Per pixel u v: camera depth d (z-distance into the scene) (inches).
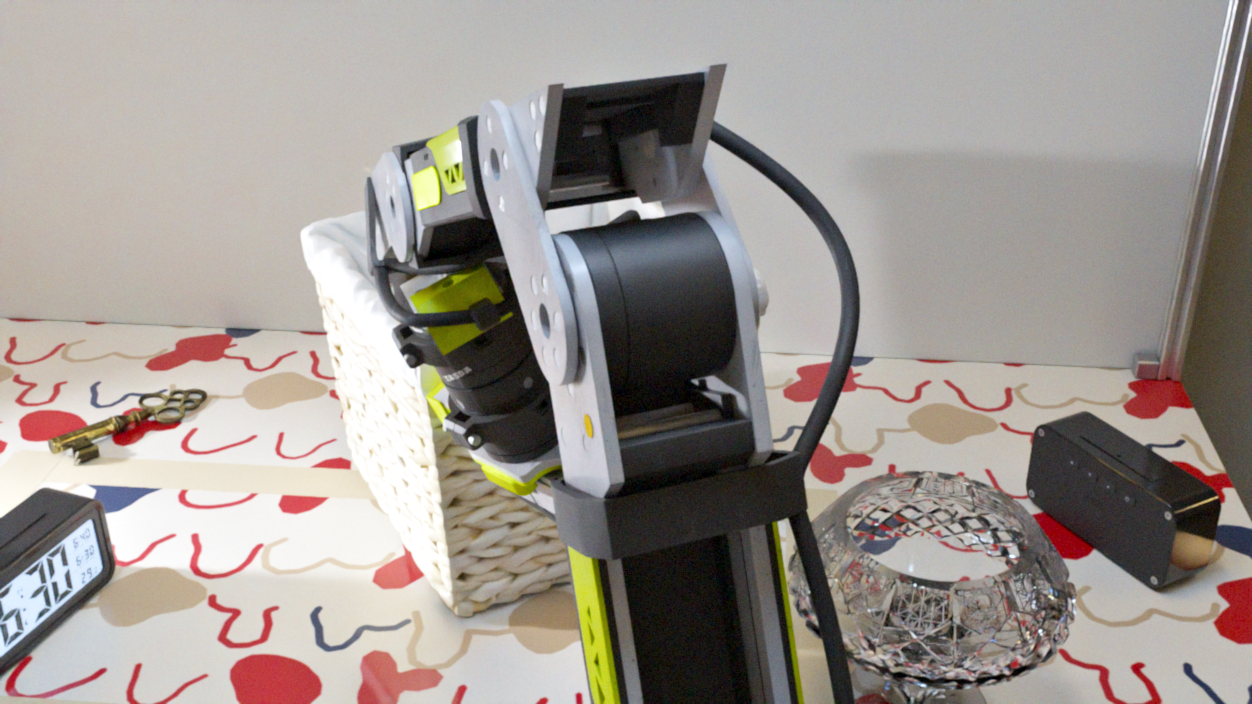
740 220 48.97
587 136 22.08
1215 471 44.20
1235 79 44.14
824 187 48.06
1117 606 38.30
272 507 42.70
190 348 51.88
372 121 48.67
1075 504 40.82
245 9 47.25
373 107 48.42
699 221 18.19
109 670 36.22
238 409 47.92
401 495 38.98
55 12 48.02
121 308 53.38
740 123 47.29
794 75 46.32
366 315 36.58
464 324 27.03
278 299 52.46
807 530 18.66
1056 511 41.64
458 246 26.75
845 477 43.99
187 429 46.77
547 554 38.34
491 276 27.98
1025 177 47.14
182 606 38.50
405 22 46.87
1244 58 43.77
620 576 18.17
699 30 45.94
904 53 45.59
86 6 47.80
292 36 47.52
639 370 17.73
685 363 17.96
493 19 46.50
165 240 51.78
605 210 44.65
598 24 46.20
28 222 52.03
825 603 18.61
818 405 19.26
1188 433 46.22
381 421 39.29
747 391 17.97
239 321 53.10
